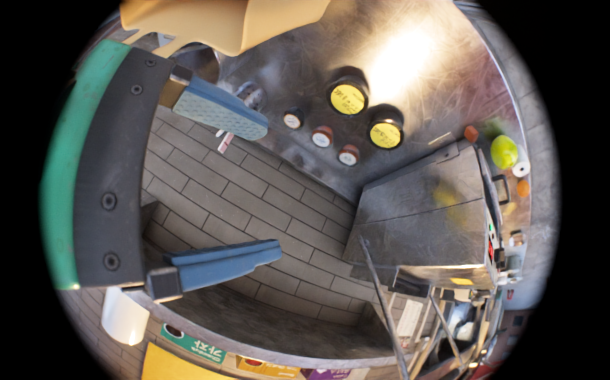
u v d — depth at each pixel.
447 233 0.236
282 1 0.096
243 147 0.560
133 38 0.078
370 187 0.578
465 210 0.216
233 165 0.533
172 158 0.457
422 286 0.413
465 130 0.250
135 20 0.076
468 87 0.174
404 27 0.158
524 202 0.225
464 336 3.537
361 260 0.428
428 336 0.703
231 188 0.514
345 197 0.618
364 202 0.567
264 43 0.289
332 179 0.612
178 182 0.452
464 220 0.211
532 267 1.076
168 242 0.401
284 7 0.108
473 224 0.190
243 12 0.150
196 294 0.291
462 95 0.197
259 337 0.248
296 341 0.290
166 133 0.462
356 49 0.240
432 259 0.241
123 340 0.141
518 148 0.156
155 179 0.421
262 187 0.553
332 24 0.210
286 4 0.105
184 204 0.446
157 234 0.391
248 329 0.262
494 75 0.113
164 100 0.055
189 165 0.476
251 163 0.558
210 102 0.065
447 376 0.117
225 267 0.057
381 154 0.462
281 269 0.511
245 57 0.305
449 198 0.263
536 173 0.465
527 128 0.372
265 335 0.267
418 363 0.610
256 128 0.095
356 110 0.322
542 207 0.519
